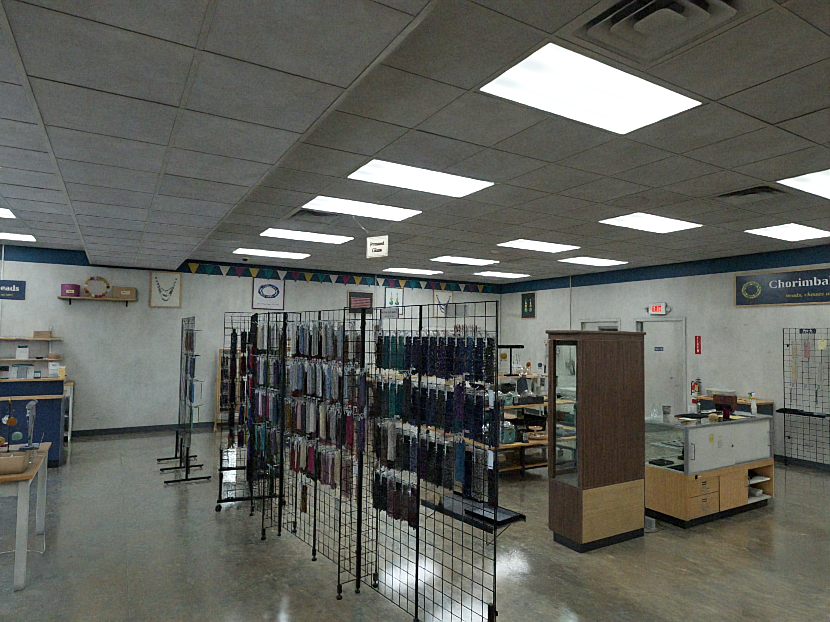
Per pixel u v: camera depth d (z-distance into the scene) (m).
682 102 2.897
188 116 2.666
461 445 2.739
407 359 3.210
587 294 10.605
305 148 3.689
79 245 8.058
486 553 4.167
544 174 4.198
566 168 4.041
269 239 7.296
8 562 3.876
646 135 3.361
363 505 5.291
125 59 2.111
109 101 2.504
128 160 3.364
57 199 5.240
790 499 5.709
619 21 2.150
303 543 4.310
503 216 5.678
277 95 2.414
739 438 5.209
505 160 3.875
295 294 10.377
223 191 4.076
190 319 6.406
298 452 4.306
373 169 4.155
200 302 9.488
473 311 12.560
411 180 4.435
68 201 4.451
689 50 2.359
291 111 2.586
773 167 3.942
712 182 4.333
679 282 8.879
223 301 9.688
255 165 3.432
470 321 12.506
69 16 1.824
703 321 8.494
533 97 2.864
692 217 5.599
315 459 4.017
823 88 2.696
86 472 6.362
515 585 3.638
